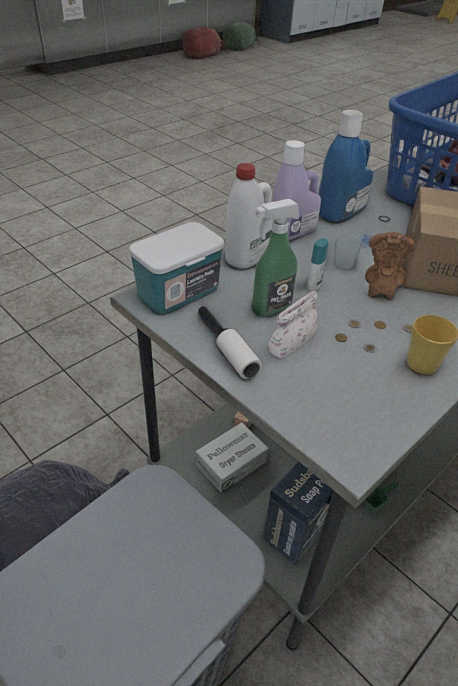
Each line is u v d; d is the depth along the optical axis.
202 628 0.917
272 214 1.011
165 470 1.151
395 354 1.099
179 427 2.021
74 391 2.137
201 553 1.016
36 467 1.562
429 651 1.473
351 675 1.422
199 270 1.149
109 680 0.854
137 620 0.923
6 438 1.954
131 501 1.093
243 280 1.273
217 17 6.126
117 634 0.905
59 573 0.978
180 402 2.115
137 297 1.209
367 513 1.509
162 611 0.936
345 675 1.422
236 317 1.169
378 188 1.666
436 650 1.476
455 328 1.020
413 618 1.537
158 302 1.138
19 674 0.856
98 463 1.888
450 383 1.042
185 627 0.917
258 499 1.530
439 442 1.707
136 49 5.649
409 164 1.705
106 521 1.058
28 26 4.792
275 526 1.355
